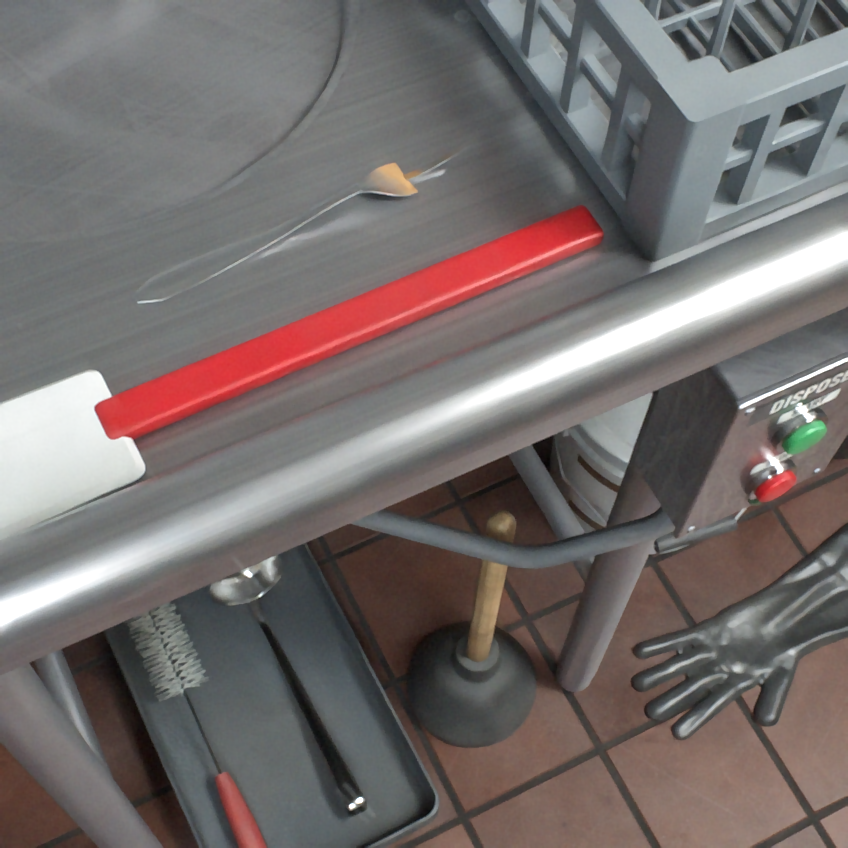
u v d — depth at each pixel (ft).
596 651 4.291
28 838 4.429
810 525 5.054
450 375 1.764
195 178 2.212
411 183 2.183
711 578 4.940
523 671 4.562
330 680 4.698
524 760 4.603
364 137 2.224
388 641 4.786
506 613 4.850
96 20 2.345
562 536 4.075
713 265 1.861
